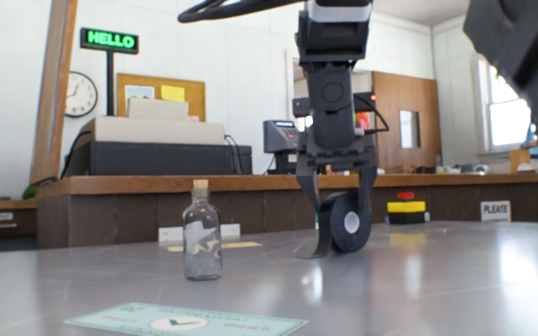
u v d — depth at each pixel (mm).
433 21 4918
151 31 3314
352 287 402
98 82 3082
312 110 603
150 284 454
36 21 2893
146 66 3275
